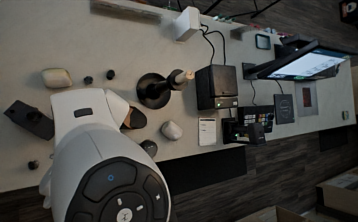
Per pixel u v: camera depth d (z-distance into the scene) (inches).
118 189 4.70
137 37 31.29
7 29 23.33
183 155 34.15
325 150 128.38
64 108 8.84
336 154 135.36
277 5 111.73
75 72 26.63
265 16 105.72
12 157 22.86
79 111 9.05
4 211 49.19
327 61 31.86
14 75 23.40
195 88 36.26
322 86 59.42
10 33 23.45
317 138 124.39
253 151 94.84
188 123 35.05
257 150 96.28
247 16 98.56
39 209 52.67
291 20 117.86
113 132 7.14
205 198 79.40
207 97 32.88
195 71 36.49
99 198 4.47
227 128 38.13
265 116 42.82
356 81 96.56
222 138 38.74
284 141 107.37
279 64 30.49
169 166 71.88
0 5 23.15
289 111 49.59
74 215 4.28
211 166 81.32
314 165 120.79
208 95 32.60
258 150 96.64
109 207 4.57
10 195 49.93
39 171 24.03
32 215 51.87
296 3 121.73
